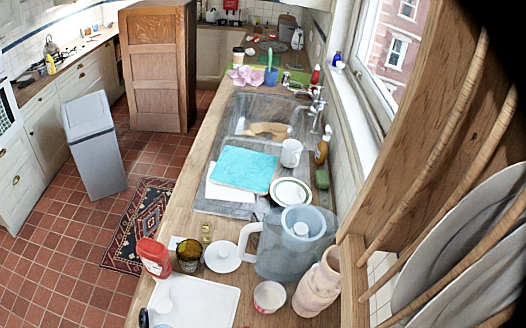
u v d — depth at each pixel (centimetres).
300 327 71.4
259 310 73.9
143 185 228.1
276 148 123.8
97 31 279.3
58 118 214.3
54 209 206.8
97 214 206.5
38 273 166.6
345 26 128.6
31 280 161.9
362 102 109.4
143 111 263.6
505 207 13.2
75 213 205.7
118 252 184.9
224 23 277.3
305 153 122.8
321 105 118.5
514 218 7.3
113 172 204.9
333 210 100.7
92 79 251.3
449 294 12.1
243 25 281.3
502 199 12.4
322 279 59.7
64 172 236.5
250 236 90.3
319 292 62.5
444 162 20.2
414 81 16.4
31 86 174.1
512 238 8.8
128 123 290.3
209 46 295.2
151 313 72.1
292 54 215.9
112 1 283.7
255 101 159.6
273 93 159.5
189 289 78.0
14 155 166.6
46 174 212.4
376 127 93.2
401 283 17.6
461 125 16.9
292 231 71.3
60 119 216.8
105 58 263.8
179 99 250.4
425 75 15.3
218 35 283.5
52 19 211.1
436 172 21.3
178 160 251.5
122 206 213.3
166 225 93.1
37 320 143.0
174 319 71.5
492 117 15.0
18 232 187.7
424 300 13.9
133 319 70.7
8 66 177.3
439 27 12.1
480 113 15.3
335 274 54.9
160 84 239.0
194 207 98.3
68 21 238.6
